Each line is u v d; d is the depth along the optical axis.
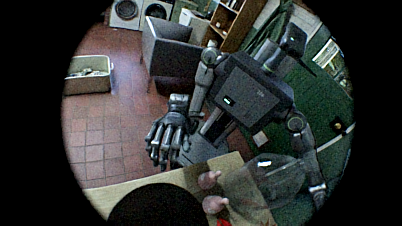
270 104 0.585
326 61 2.638
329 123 1.007
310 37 1.076
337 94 0.957
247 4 1.348
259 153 1.679
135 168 1.052
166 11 2.530
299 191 1.239
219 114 1.018
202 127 1.227
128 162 1.056
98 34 1.977
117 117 1.260
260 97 0.594
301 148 0.593
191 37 2.014
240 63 0.566
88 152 0.948
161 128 0.332
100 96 1.311
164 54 1.306
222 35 1.709
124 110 1.344
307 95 1.175
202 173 0.480
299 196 1.140
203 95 0.726
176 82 2.024
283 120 0.610
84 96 1.219
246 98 0.631
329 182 0.970
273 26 1.274
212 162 0.531
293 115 0.574
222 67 0.617
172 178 0.427
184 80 2.148
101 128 1.120
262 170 1.632
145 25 1.426
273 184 1.503
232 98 0.669
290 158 1.342
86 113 1.130
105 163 0.966
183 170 0.461
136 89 1.595
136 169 1.051
